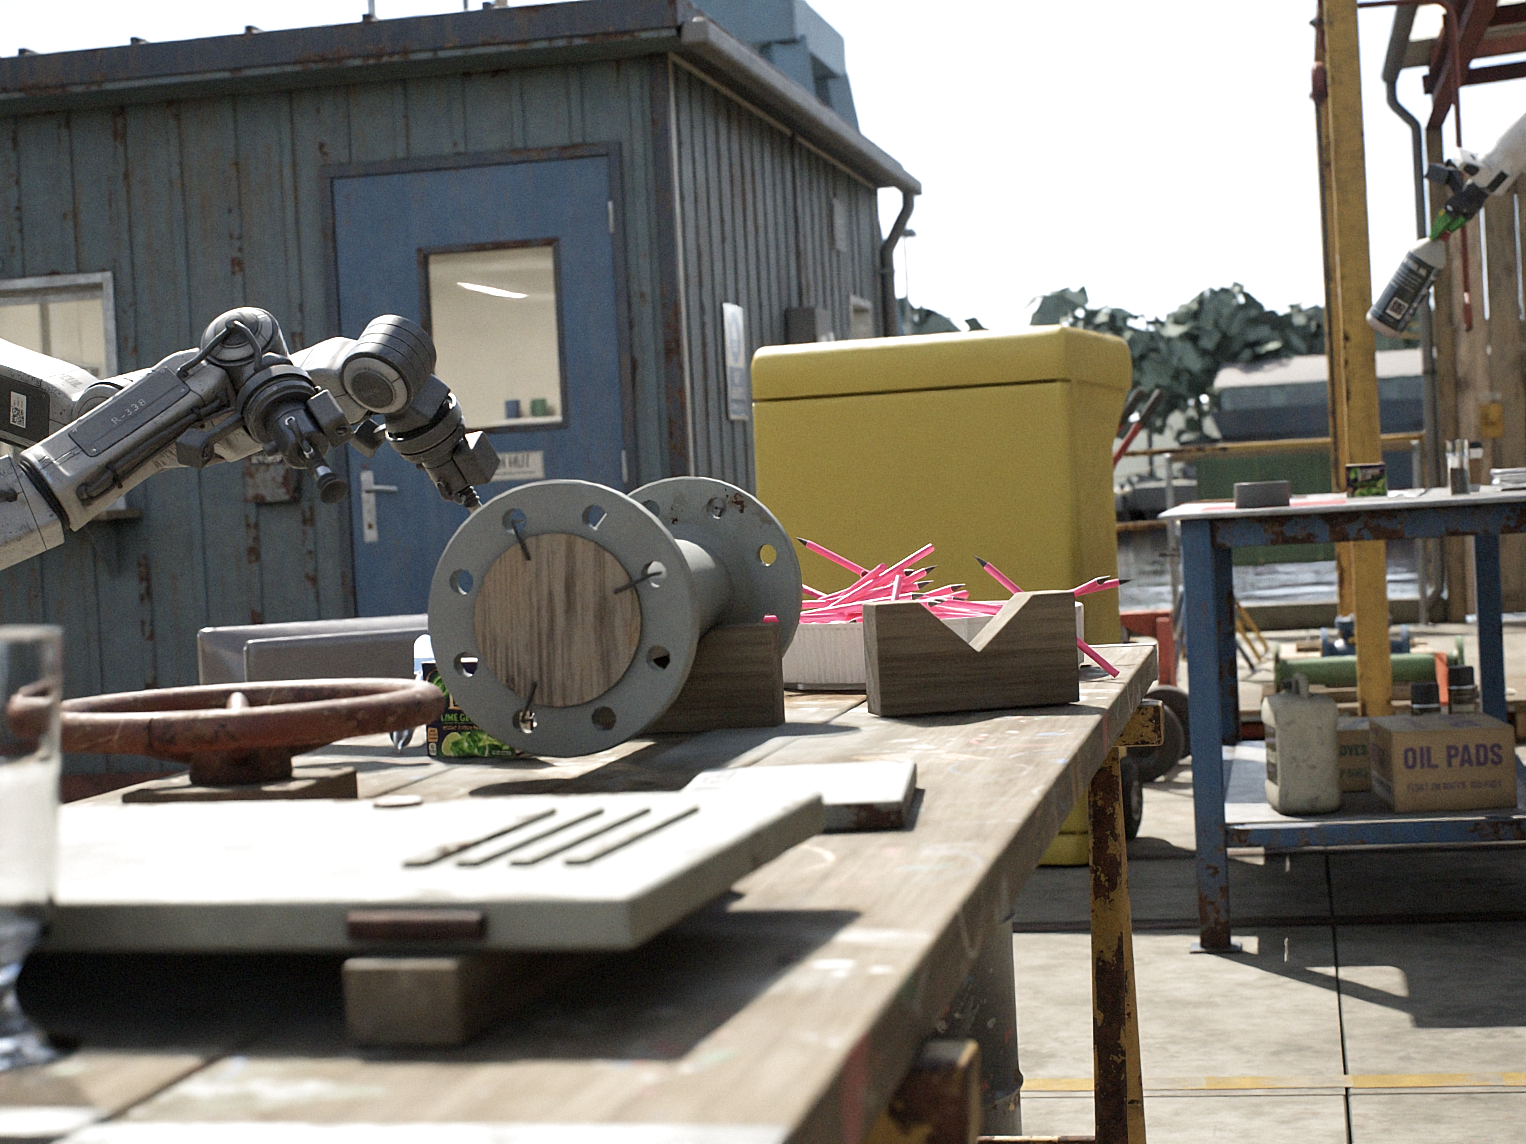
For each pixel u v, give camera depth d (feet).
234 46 27.353
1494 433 47.164
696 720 6.799
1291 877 19.539
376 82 28.091
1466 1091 12.649
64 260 28.925
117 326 28.816
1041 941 17.454
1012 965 10.544
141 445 7.021
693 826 3.578
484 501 27.979
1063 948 17.149
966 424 20.850
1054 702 6.972
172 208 28.613
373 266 28.158
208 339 7.175
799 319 33.338
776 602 7.009
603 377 27.658
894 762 5.304
